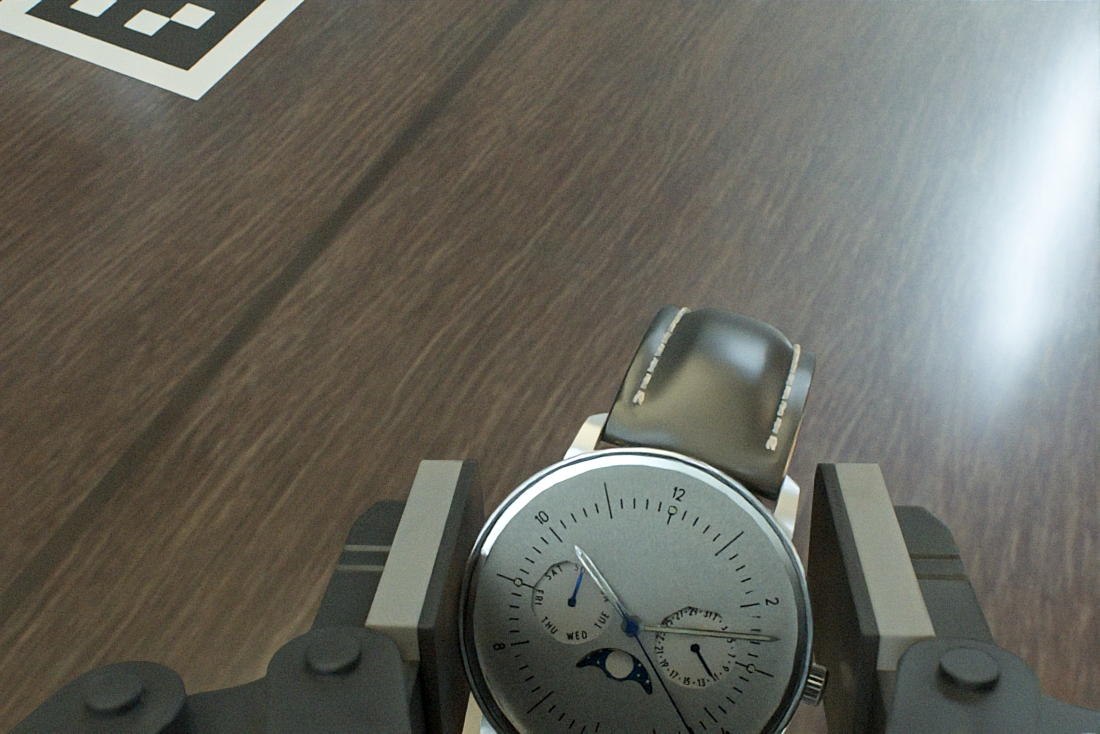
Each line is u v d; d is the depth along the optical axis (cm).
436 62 32.6
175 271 27.4
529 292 27.7
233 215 28.6
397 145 30.5
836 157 31.3
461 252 28.3
